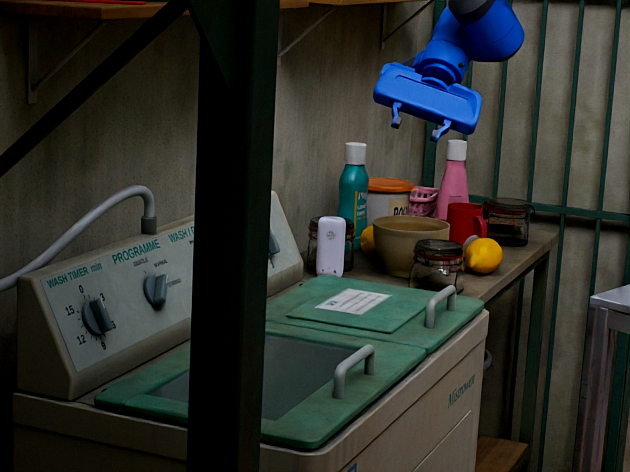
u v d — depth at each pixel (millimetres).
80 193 2074
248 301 890
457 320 2217
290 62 2756
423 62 2483
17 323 1802
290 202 2851
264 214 896
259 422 934
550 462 3558
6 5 1809
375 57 3223
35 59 1907
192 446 919
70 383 1784
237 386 896
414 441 2023
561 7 3336
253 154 868
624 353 3378
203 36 807
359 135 3189
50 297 1799
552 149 3408
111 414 1758
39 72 1929
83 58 2032
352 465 1768
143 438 1743
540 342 3289
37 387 1806
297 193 2881
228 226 877
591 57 3328
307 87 2857
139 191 2035
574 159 3390
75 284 1857
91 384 1831
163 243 2091
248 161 864
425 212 3232
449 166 3196
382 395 1887
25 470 1835
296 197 2878
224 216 877
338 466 1709
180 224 2161
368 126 3239
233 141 865
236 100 857
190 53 2348
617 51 3299
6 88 1860
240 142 863
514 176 3461
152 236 2072
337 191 3101
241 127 861
